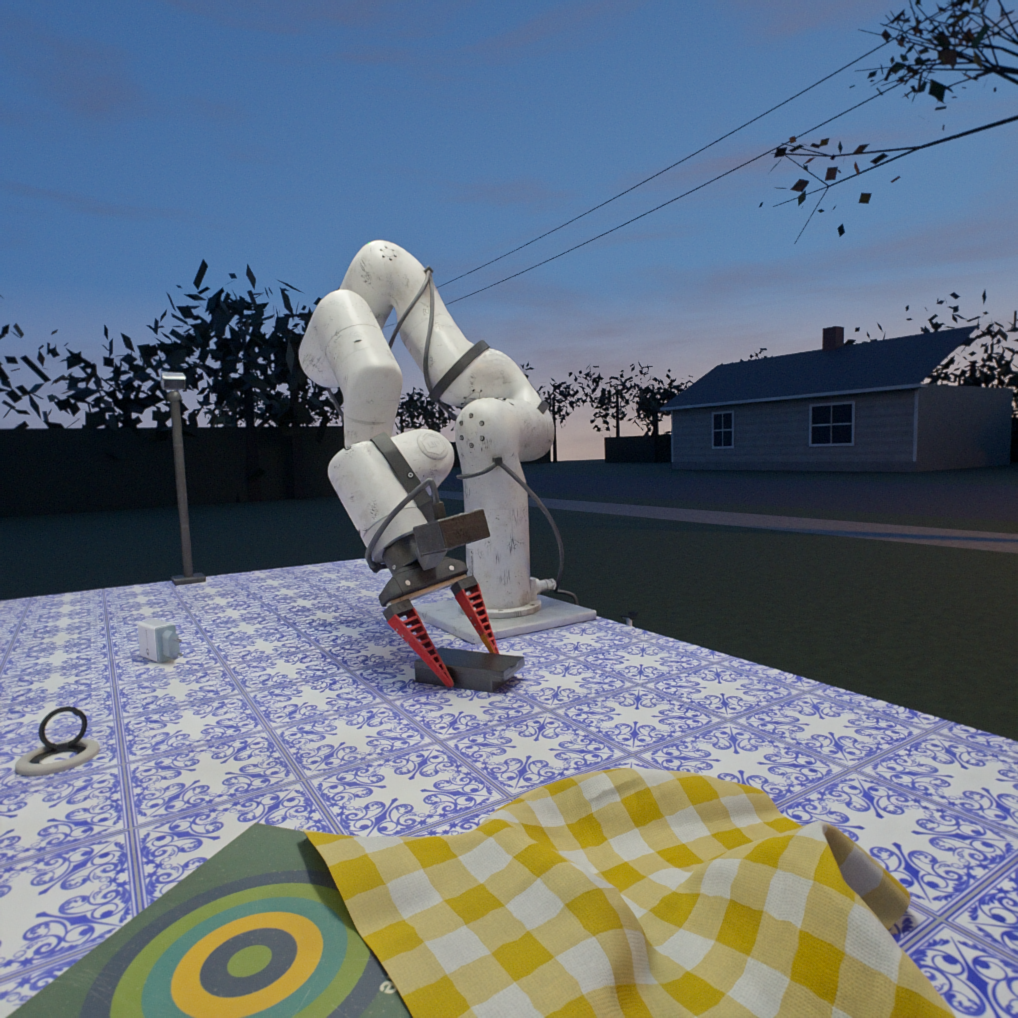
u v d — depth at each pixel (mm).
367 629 970
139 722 648
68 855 431
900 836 423
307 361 962
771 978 300
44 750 581
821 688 681
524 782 508
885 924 340
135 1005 270
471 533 704
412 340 1006
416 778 519
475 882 338
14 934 360
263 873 353
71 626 1043
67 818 476
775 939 308
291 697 703
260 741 596
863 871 344
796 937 301
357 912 313
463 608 783
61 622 1071
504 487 953
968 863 394
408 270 995
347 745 582
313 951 296
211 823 463
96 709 686
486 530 719
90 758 568
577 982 271
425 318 998
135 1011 267
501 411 941
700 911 345
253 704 686
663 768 523
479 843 360
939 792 474
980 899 364
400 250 1000
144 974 286
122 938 308
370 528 753
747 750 549
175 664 830
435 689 715
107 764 559
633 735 585
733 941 322
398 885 328
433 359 986
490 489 951
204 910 325
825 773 506
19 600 1260
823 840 323
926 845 413
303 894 335
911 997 261
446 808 474
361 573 1434
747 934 319
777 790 484
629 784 451
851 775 502
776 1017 288
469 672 707
